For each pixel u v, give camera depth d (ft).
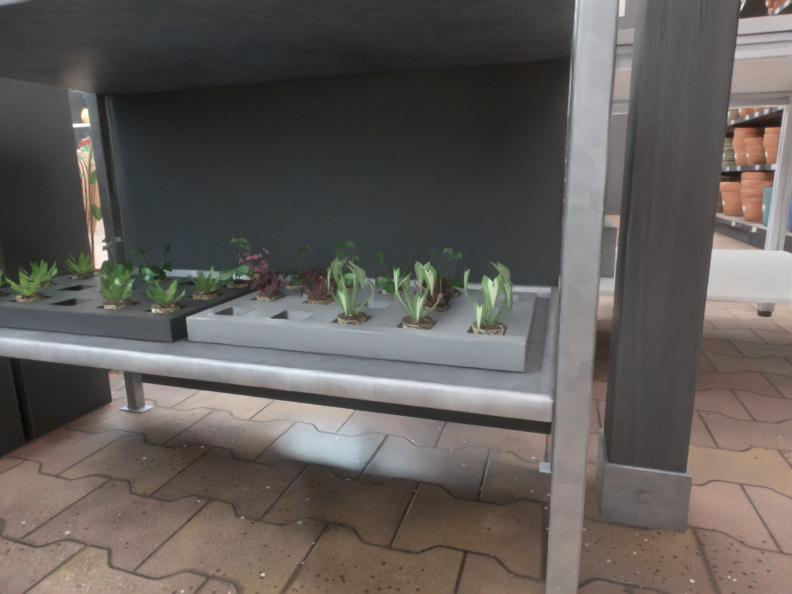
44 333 2.196
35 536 2.407
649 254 2.174
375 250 2.958
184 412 3.680
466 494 2.675
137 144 3.301
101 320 2.108
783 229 5.661
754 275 4.346
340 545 2.316
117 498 2.688
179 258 3.387
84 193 16.517
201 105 3.103
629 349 2.278
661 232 2.143
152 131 3.246
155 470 2.944
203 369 1.666
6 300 2.370
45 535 2.413
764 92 5.461
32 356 1.895
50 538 2.392
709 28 1.949
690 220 2.102
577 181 1.205
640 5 2.127
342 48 2.205
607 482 2.413
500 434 3.294
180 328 2.059
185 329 2.087
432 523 2.454
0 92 3.001
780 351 4.745
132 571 2.181
